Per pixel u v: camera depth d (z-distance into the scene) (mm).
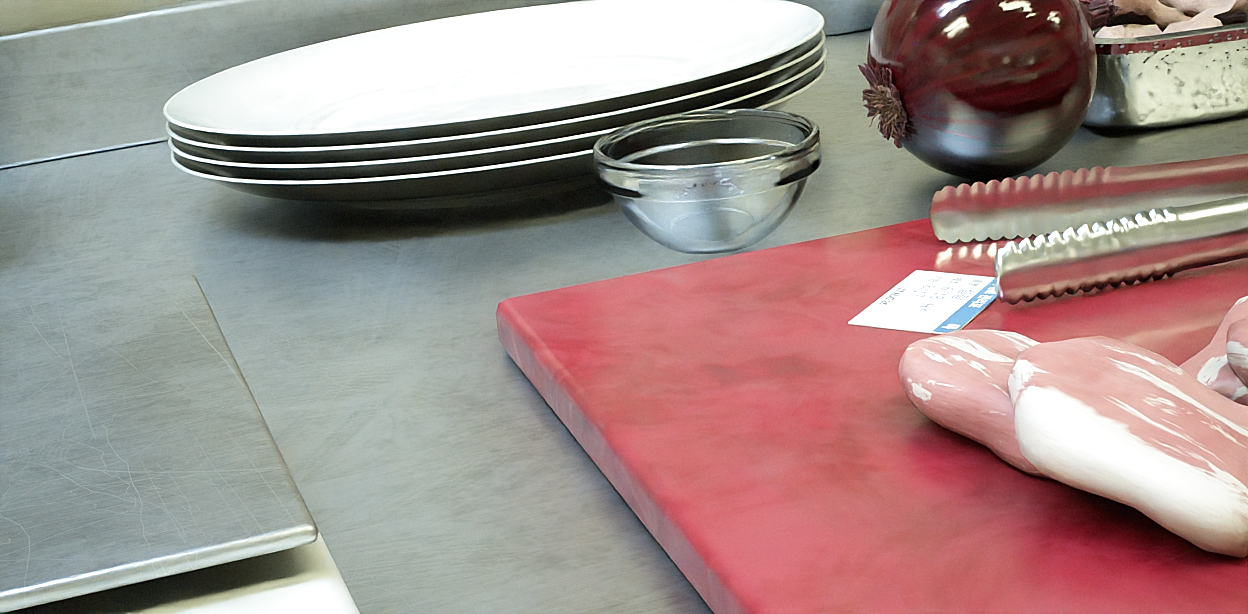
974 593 363
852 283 540
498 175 674
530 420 511
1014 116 638
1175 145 700
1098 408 382
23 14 854
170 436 410
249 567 371
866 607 363
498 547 440
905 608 361
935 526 392
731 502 413
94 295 513
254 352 584
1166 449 372
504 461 487
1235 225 514
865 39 926
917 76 645
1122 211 562
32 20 855
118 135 864
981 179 674
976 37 633
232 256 684
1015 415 391
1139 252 509
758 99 715
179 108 740
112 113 860
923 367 430
